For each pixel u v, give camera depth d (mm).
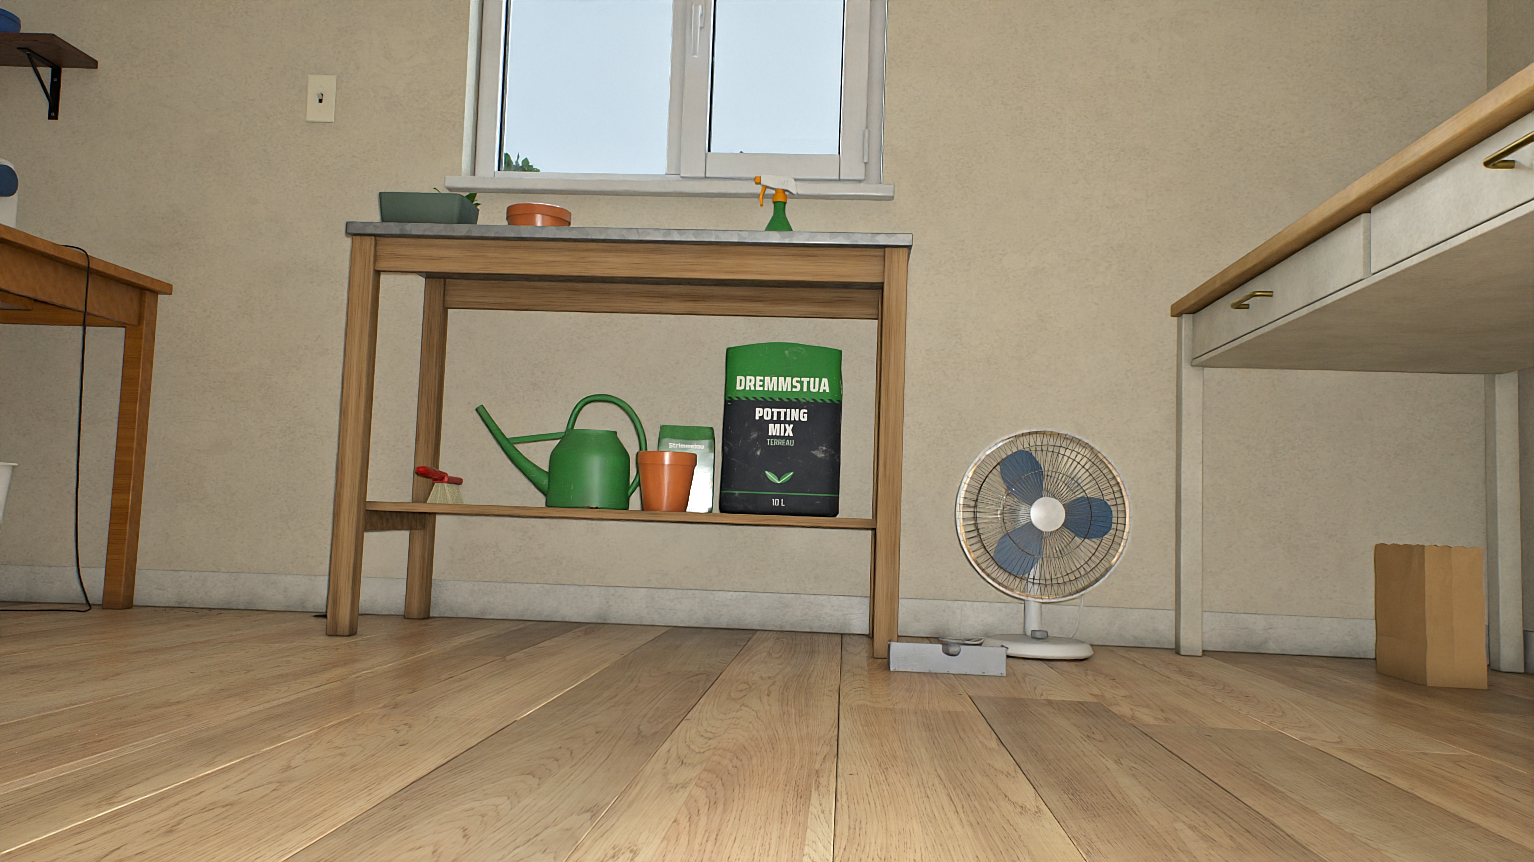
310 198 2859
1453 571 2161
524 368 2789
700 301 2699
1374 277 1667
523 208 2604
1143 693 1868
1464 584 2158
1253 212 2708
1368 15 2728
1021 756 1305
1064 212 2736
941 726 1480
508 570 2752
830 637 2579
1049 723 1537
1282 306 2013
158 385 2844
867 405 2729
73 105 2917
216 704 1466
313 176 2863
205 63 2904
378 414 2803
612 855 868
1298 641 2612
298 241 2852
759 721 1465
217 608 2779
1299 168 2709
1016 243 2737
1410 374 2655
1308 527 2642
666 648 2243
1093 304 2714
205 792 1022
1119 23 2764
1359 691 2016
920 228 2755
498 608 2735
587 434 2443
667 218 2797
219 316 2849
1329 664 2441
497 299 2730
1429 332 2041
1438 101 2701
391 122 2861
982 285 2734
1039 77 2766
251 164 2875
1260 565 2641
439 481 2514
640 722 1429
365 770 1122
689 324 2772
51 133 2914
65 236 2890
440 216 2376
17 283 2348
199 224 2871
